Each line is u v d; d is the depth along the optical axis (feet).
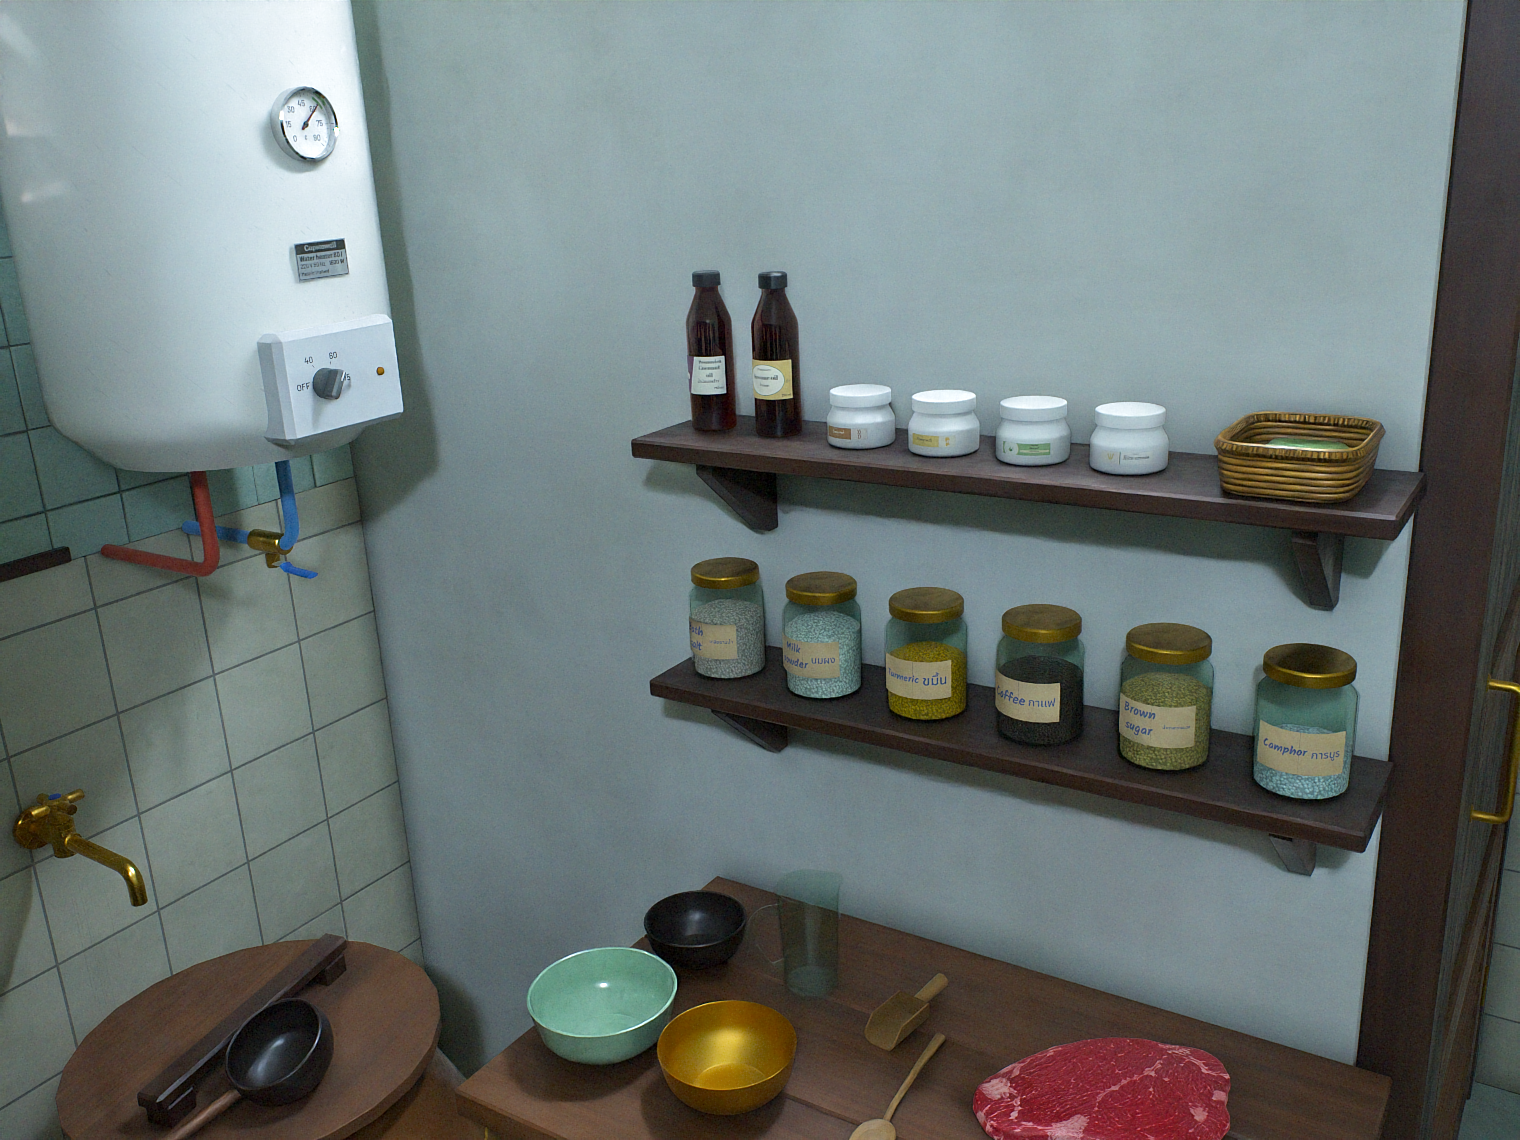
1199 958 5.153
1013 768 4.701
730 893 6.173
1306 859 4.625
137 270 4.635
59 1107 5.249
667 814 6.453
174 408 4.786
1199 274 4.440
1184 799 4.389
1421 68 3.943
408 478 6.755
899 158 4.884
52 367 4.879
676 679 5.498
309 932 7.098
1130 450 4.318
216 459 4.972
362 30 6.079
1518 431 4.485
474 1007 7.716
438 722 7.169
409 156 6.143
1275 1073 4.868
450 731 7.137
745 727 5.617
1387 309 4.171
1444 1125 6.754
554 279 5.895
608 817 6.677
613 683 6.398
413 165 6.145
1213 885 5.036
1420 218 4.053
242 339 4.787
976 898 5.629
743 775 6.125
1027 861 5.443
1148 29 4.311
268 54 4.638
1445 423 4.175
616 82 5.437
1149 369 4.617
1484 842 6.883
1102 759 4.653
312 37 4.778
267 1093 5.061
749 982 5.526
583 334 5.896
